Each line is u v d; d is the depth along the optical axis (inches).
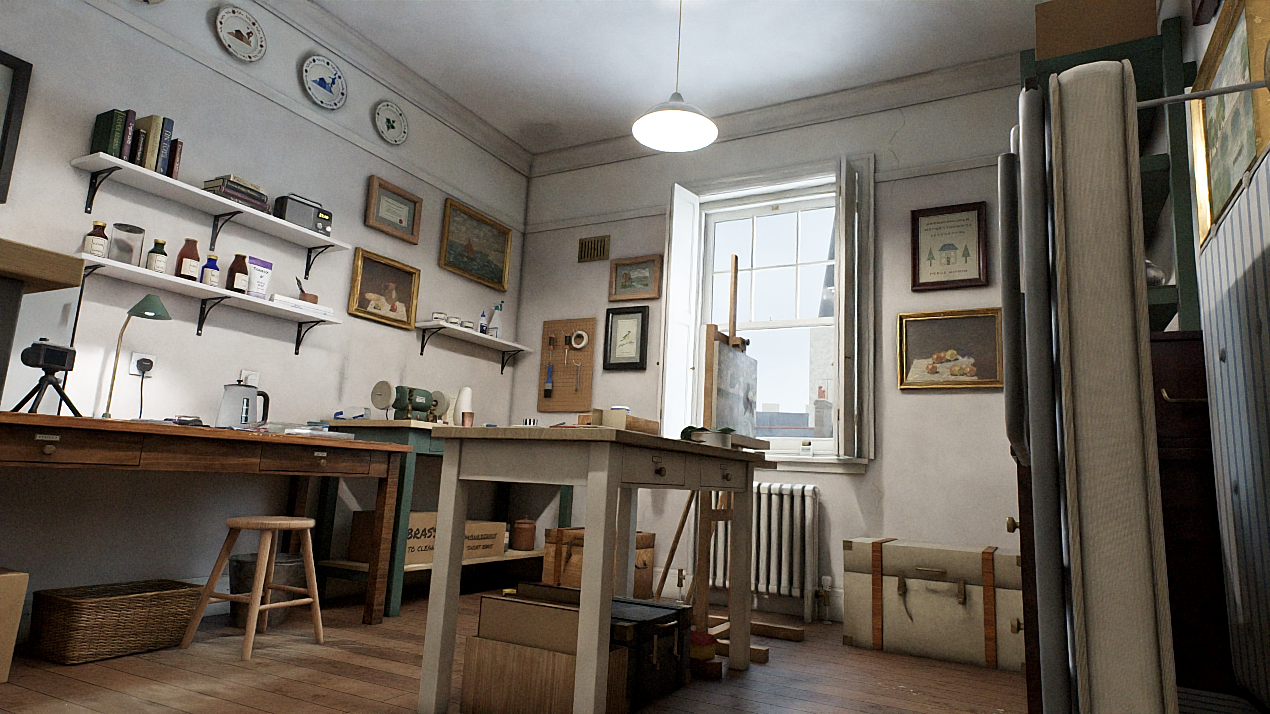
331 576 138.11
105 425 87.17
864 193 160.42
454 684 90.28
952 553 120.11
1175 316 96.64
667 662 91.34
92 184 111.93
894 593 123.20
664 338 167.09
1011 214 30.58
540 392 192.52
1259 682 39.02
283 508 137.57
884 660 115.60
